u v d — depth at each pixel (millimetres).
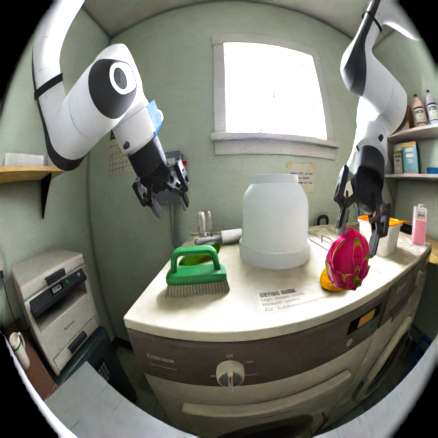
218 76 829
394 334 250
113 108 141
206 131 882
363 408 299
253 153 882
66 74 423
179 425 290
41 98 64
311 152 873
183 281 327
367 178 206
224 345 235
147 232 947
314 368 251
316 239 632
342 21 590
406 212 723
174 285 326
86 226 900
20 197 234
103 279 996
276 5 736
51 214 527
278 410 228
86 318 468
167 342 235
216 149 881
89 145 158
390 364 268
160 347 236
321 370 253
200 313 280
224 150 881
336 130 861
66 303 385
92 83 102
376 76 124
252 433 239
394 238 329
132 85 168
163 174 312
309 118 956
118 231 950
